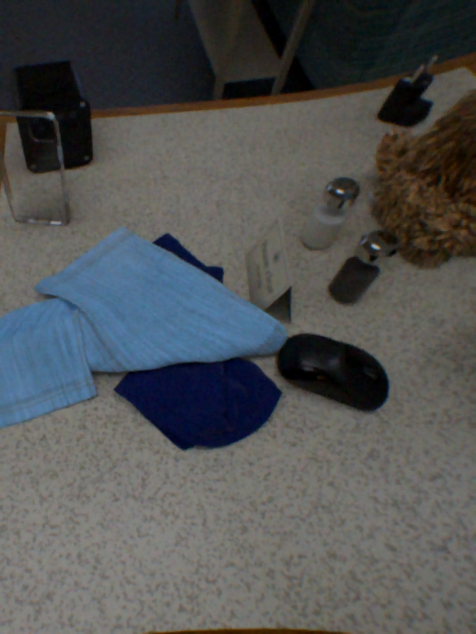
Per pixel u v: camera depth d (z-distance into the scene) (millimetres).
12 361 425
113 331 443
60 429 421
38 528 373
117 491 387
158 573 352
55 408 429
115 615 337
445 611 342
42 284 508
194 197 600
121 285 506
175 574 351
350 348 420
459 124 486
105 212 590
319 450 402
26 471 400
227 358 438
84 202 602
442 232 491
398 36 1591
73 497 386
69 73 594
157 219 579
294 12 1990
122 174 633
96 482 392
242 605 339
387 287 503
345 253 534
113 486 390
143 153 659
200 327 455
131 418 424
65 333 429
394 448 402
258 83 2147
